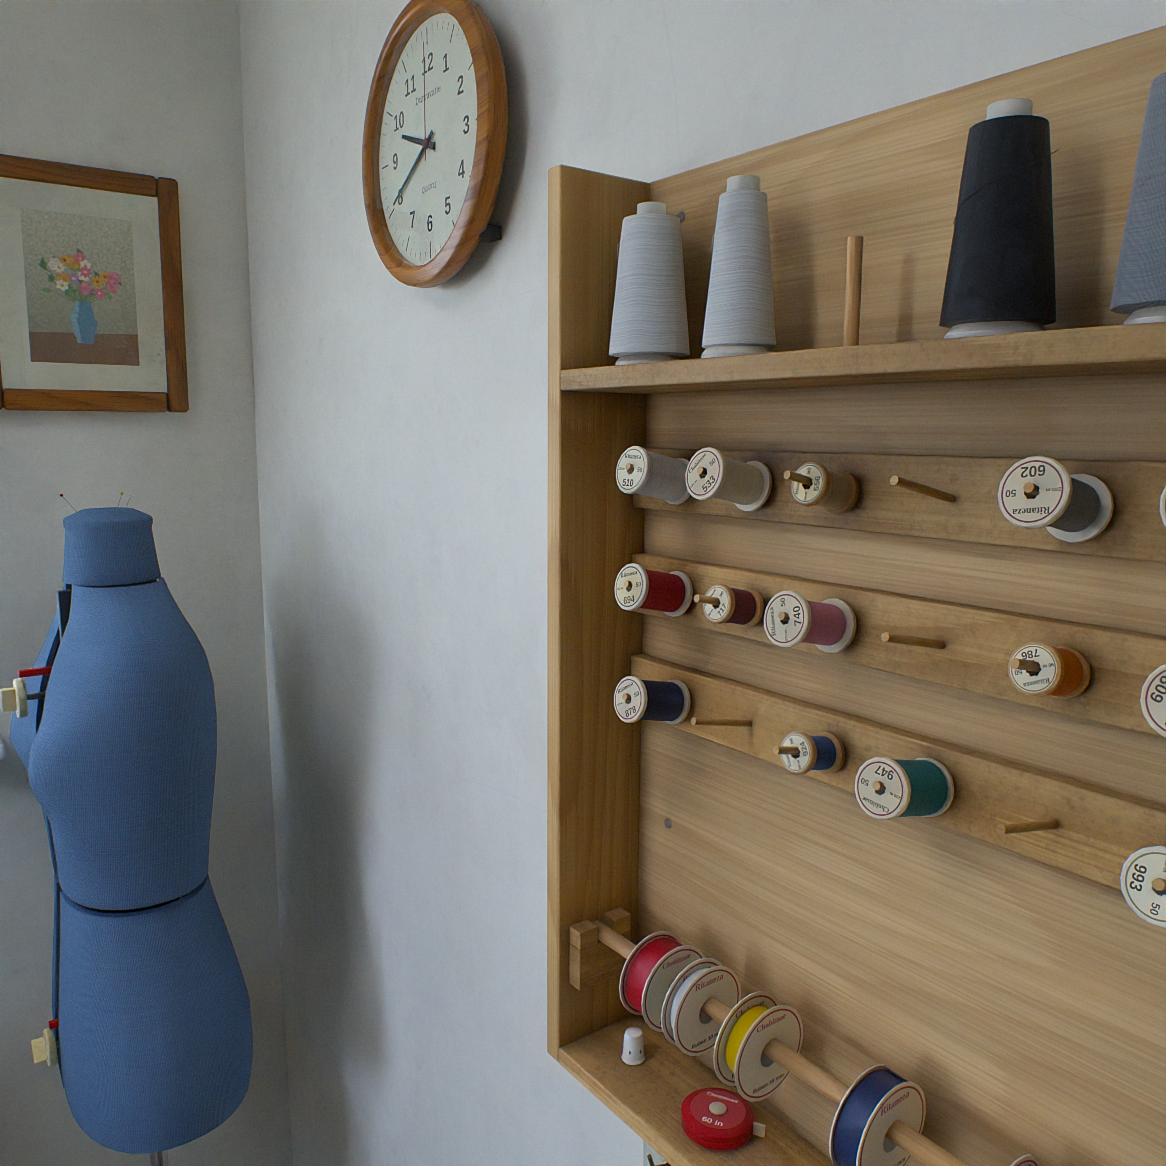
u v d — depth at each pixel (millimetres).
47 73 1206
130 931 1054
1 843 1290
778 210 580
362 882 1242
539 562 839
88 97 1237
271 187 1288
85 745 982
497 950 964
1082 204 436
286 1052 1589
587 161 736
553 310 645
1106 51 420
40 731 1008
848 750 559
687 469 579
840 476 529
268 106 1272
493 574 904
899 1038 561
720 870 675
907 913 549
